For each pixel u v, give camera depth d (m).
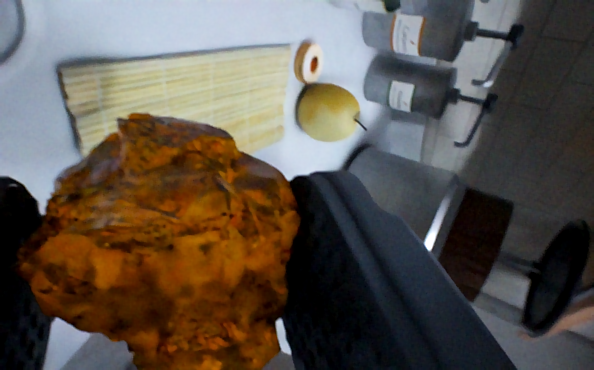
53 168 0.217
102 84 0.214
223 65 0.298
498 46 0.592
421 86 0.571
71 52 0.203
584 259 0.502
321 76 0.478
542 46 0.555
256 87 0.350
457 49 0.495
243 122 0.356
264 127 0.387
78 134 0.220
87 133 0.217
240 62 0.315
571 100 0.603
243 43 0.323
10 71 0.168
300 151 0.504
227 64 0.302
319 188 0.056
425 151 0.930
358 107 0.426
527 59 0.585
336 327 0.051
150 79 0.244
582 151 0.675
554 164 0.737
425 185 0.612
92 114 0.215
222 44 0.301
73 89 0.201
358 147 0.731
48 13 0.187
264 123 0.385
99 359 1.517
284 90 0.397
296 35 0.392
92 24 0.207
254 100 0.357
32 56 0.174
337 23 0.463
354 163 0.670
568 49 0.538
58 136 0.213
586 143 0.656
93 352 1.472
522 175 0.813
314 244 0.056
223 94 0.313
